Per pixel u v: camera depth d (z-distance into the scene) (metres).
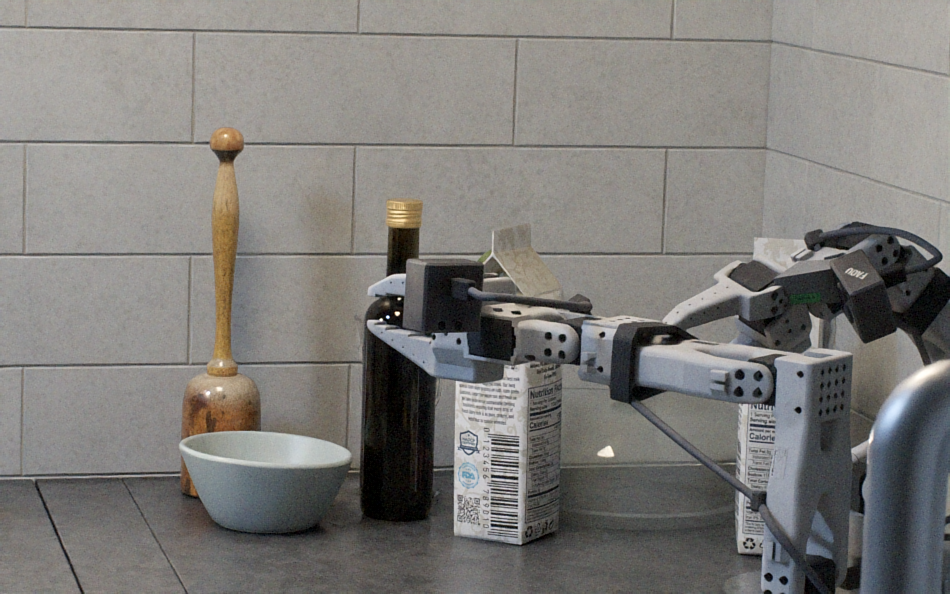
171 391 2.564
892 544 0.609
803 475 1.570
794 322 1.799
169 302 2.551
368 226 2.585
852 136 2.455
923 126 2.304
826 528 1.614
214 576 2.219
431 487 2.442
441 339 1.721
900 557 0.609
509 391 2.336
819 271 1.769
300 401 2.595
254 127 2.544
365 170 2.576
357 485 2.563
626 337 1.631
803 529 1.576
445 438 2.636
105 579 2.198
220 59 2.527
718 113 2.652
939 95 2.273
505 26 2.587
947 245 2.259
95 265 2.529
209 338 2.565
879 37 2.394
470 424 2.358
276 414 2.592
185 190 2.538
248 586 2.192
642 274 2.658
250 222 2.557
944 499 0.612
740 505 2.342
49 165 2.504
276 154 2.554
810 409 1.568
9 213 2.502
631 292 2.658
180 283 2.551
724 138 2.657
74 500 2.465
